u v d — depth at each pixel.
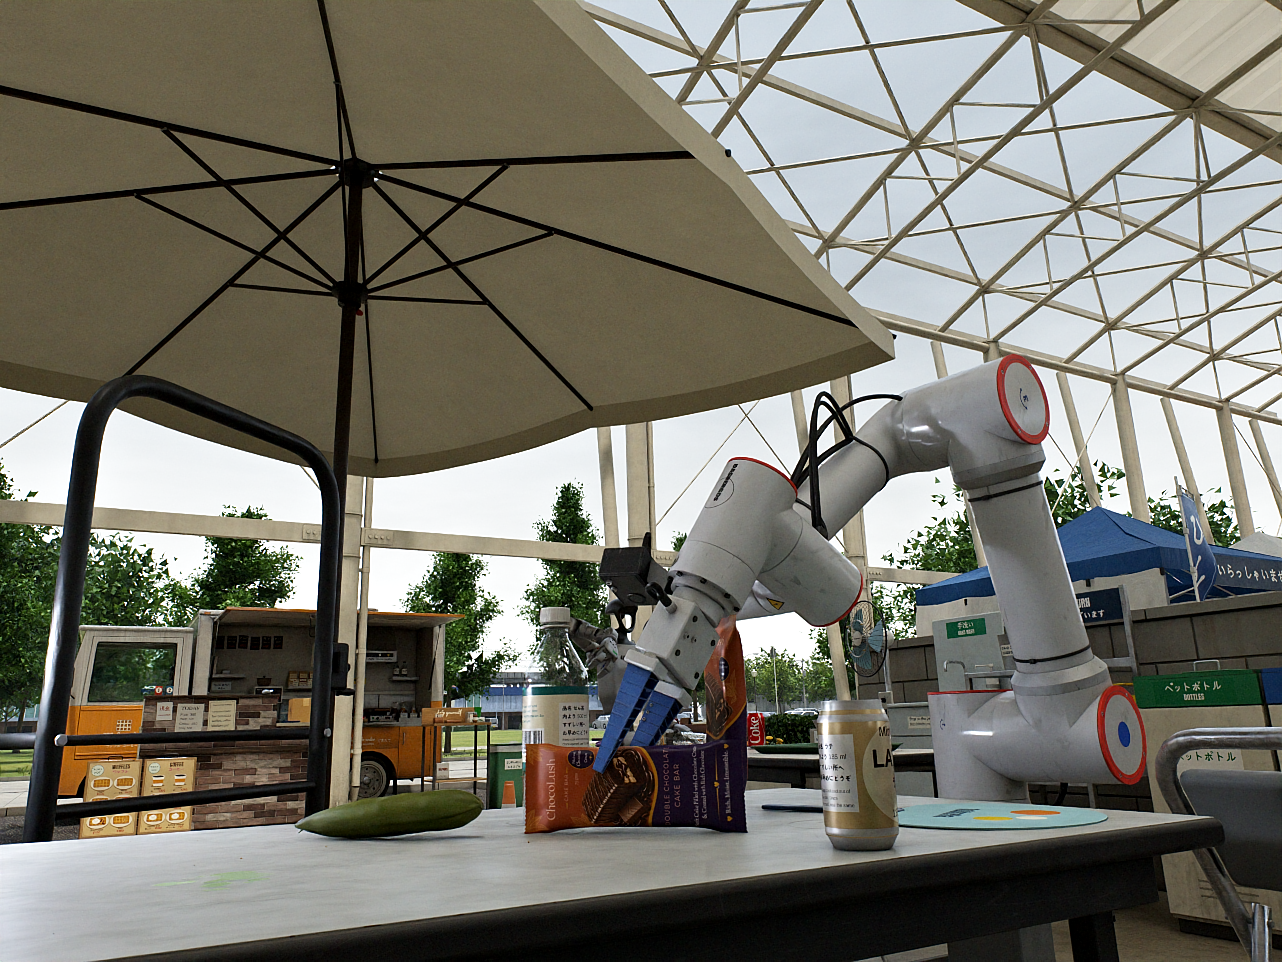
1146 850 0.737
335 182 3.464
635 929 0.511
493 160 3.016
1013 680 1.177
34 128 2.609
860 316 3.378
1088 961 0.742
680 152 2.602
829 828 0.667
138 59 2.338
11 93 2.392
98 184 3.081
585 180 2.972
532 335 4.118
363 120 2.959
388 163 3.314
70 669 1.080
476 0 2.039
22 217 3.165
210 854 0.739
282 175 3.342
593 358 4.166
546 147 2.809
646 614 9.903
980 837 0.708
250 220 3.482
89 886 0.595
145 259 3.475
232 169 3.196
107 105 2.592
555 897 0.509
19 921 0.485
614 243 3.520
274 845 0.788
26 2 2.000
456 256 3.757
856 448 1.208
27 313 3.511
